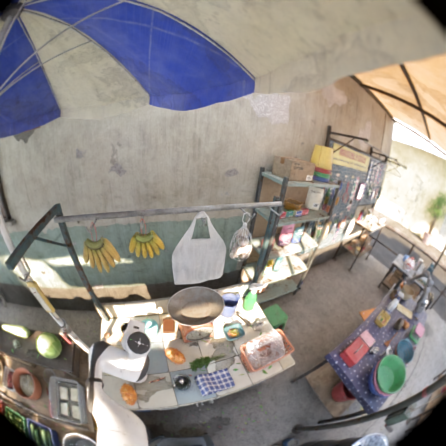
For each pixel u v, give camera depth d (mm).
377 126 1846
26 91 376
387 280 2008
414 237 3492
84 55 392
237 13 195
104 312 823
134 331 400
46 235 1055
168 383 592
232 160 1371
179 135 1153
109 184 1124
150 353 736
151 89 726
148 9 235
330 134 1537
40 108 562
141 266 1518
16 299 1084
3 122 390
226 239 1707
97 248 526
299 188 1725
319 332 1548
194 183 1352
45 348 410
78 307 1473
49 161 866
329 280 2351
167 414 751
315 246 1731
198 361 714
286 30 184
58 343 498
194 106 667
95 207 1151
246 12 183
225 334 883
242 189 1520
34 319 1091
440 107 391
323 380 863
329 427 332
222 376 654
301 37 181
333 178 1827
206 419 750
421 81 381
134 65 529
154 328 831
